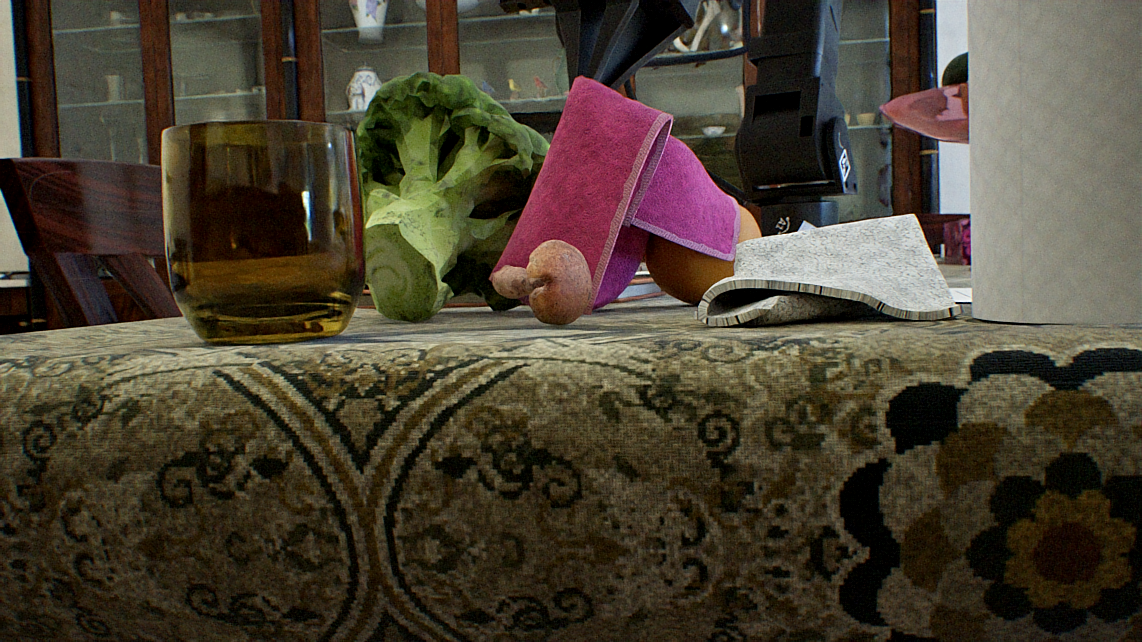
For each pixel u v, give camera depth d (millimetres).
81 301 858
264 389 283
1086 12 321
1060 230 332
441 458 271
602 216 524
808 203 784
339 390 279
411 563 280
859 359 260
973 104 373
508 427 268
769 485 258
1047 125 333
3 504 294
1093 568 252
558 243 452
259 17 4394
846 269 439
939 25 4145
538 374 272
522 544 273
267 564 287
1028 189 341
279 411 279
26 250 846
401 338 405
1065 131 328
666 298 750
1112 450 244
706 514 262
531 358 277
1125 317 319
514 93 4128
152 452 285
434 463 271
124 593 300
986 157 362
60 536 294
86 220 917
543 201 540
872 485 254
